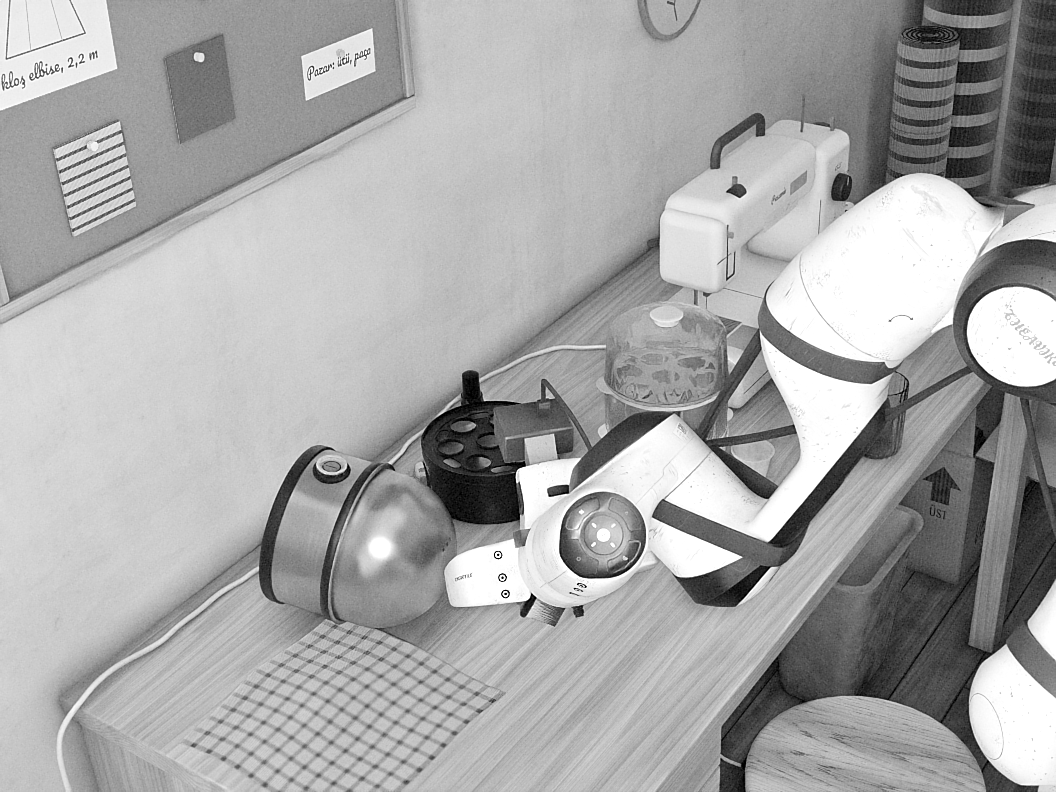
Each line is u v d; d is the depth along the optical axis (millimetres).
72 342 1499
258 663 1641
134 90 1461
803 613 1688
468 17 1890
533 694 1581
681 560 1252
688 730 1527
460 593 1382
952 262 1023
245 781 1494
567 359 2166
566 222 2223
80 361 1514
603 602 1703
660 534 1251
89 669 1646
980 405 3139
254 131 1613
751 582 1240
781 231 2175
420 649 1648
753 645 1631
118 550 1633
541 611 1476
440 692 1589
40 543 1536
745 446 1892
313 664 1635
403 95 1806
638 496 1206
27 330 1448
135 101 1466
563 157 2167
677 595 1708
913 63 2965
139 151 1487
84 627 1622
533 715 1555
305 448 1855
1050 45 2988
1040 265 932
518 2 1971
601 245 2328
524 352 2188
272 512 1594
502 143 2029
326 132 1710
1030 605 2808
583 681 1595
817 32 2780
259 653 1655
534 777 1482
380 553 1575
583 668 1612
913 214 1024
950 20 3040
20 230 1394
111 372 1553
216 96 1549
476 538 1815
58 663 1604
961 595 2841
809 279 1079
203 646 1669
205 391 1678
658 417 1262
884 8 3017
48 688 1602
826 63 2852
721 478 1253
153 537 1673
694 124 2475
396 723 1553
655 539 1257
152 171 1509
